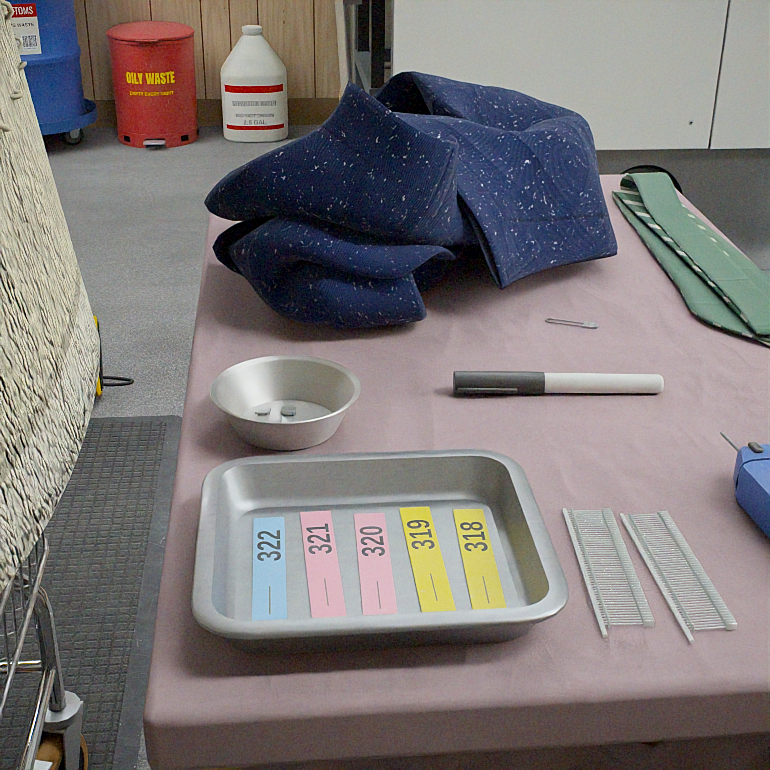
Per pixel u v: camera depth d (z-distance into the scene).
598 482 0.652
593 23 2.398
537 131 0.886
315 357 0.730
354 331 0.832
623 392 0.746
